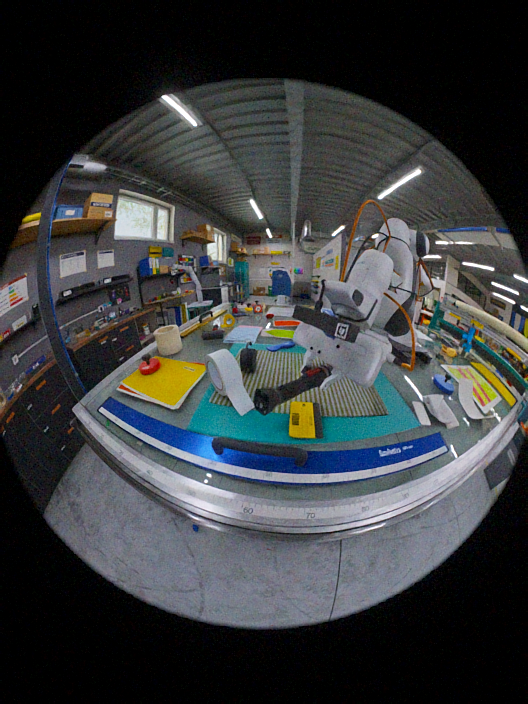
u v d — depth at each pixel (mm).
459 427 185
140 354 595
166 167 1044
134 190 986
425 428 245
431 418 265
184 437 263
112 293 1484
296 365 531
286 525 136
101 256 1096
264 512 158
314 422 311
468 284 3032
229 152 1055
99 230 816
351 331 182
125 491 533
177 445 244
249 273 8227
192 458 225
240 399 366
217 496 177
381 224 3087
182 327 916
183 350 654
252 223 5361
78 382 320
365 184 1517
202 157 1067
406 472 169
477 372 382
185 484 186
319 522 133
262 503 172
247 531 165
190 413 350
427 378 435
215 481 209
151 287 2335
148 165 746
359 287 226
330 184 1928
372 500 143
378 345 197
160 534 358
